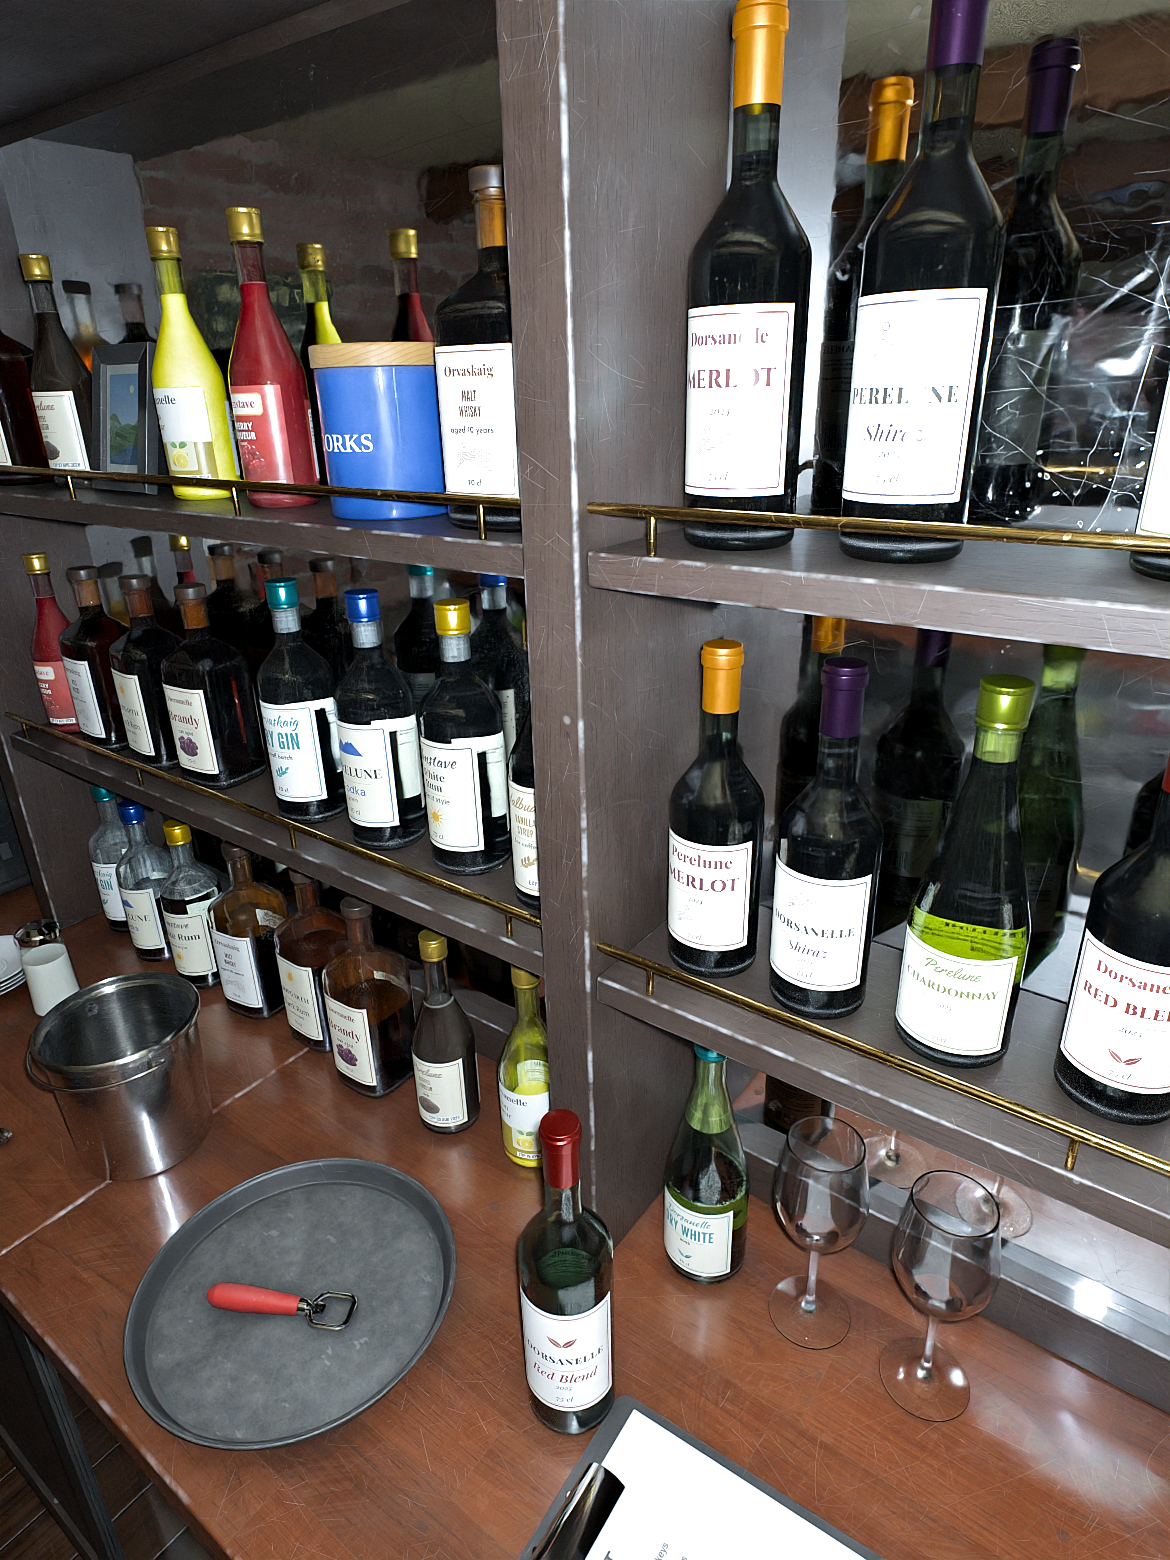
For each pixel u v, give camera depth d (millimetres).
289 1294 868
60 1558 1507
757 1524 698
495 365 669
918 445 528
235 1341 843
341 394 767
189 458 977
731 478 595
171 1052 984
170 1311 873
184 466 981
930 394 517
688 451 615
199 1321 862
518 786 823
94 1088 945
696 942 752
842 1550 682
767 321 558
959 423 525
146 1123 999
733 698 691
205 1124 1074
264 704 1007
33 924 1267
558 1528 688
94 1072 946
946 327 504
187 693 1104
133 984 1095
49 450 1141
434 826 924
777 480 598
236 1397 797
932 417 522
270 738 1023
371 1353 829
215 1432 771
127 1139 998
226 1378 812
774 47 525
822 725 648
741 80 534
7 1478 1620
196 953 1318
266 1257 923
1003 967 621
